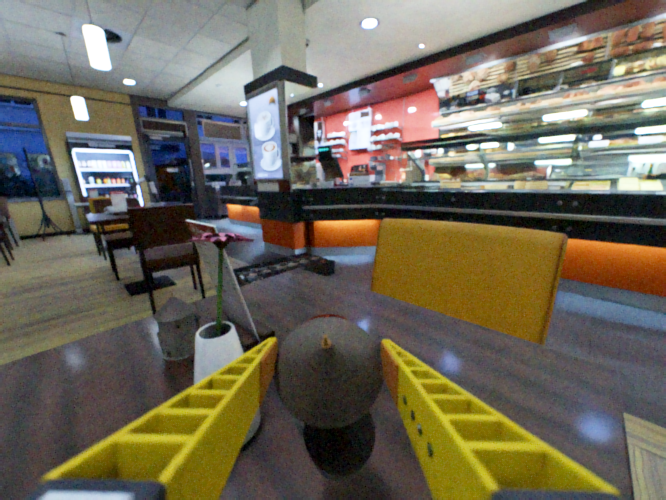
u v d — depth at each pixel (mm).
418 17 3255
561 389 340
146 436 65
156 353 435
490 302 806
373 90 5510
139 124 6365
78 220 5826
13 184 6785
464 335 461
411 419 99
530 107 4126
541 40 3631
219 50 4207
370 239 3566
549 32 3424
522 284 746
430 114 5635
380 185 3603
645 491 869
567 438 277
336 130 7484
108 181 5943
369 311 553
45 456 273
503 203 2403
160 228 1958
